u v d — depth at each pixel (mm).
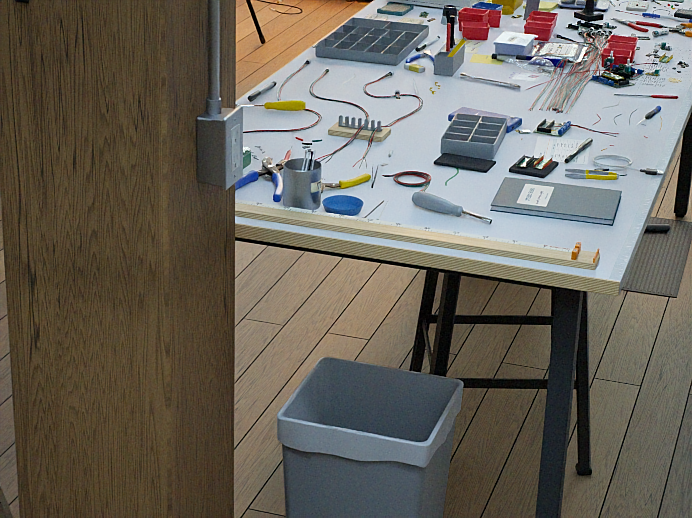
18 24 2204
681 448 3443
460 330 3972
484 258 2479
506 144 3019
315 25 6839
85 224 2293
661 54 3687
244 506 3160
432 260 2495
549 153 2975
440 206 2642
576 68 3529
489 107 3242
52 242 2323
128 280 2306
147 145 2211
